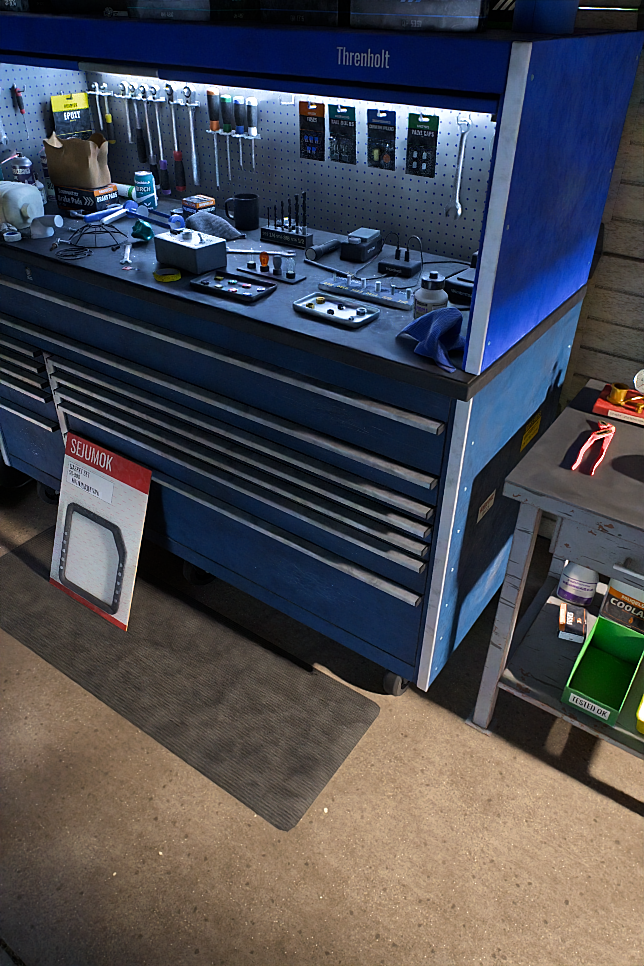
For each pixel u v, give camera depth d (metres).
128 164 2.561
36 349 2.223
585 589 2.087
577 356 2.303
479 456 1.557
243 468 1.886
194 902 1.624
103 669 2.166
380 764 1.924
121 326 1.924
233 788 1.853
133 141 2.444
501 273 1.277
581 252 1.680
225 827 1.771
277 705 2.068
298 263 1.916
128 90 2.354
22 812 1.794
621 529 1.425
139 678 2.140
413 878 1.677
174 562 2.590
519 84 1.080
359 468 1.651
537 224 1.348
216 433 1.903
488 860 1.715
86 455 2.280
